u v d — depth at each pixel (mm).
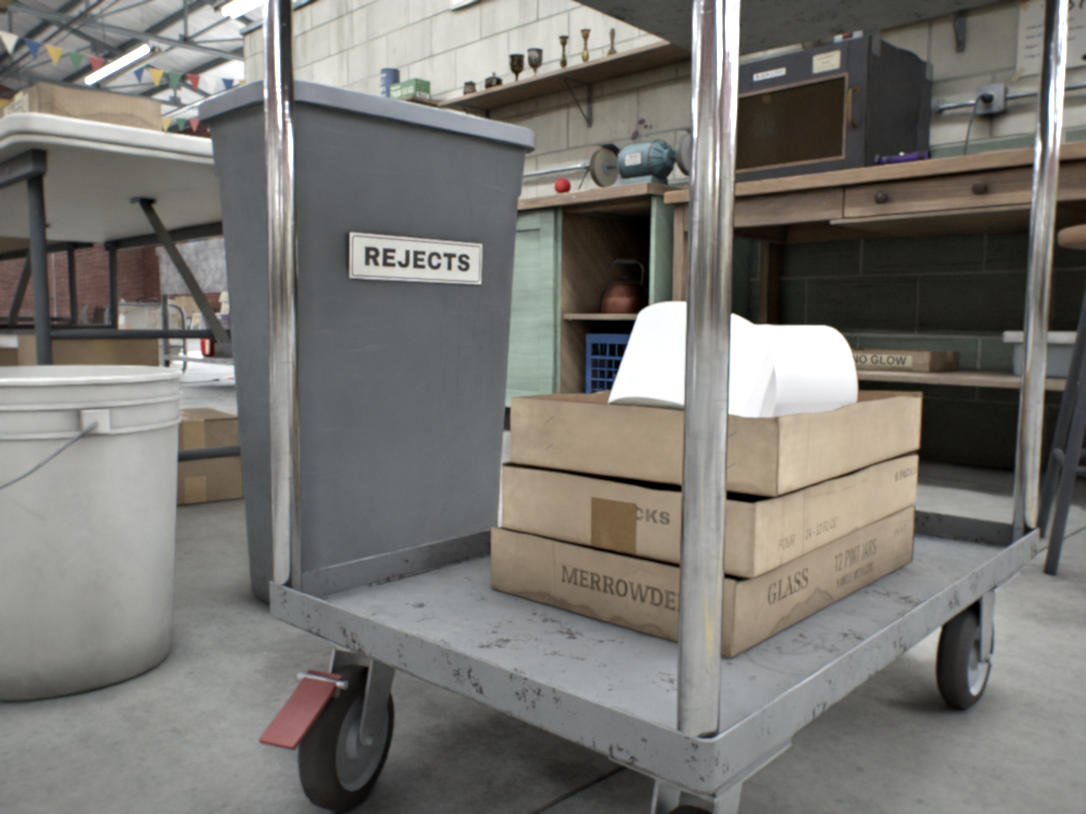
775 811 806
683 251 2877
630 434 775
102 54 19281
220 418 2150
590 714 558
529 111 4212
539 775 866
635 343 798
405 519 1425
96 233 2755
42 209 1501
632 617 769
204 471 2134
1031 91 2646
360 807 806
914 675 1123
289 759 892
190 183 1722
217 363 5311
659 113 3670
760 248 3249
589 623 789
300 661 1149
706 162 480
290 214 767
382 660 698
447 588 888
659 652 721
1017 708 1029
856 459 843
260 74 6048
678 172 3618
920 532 1141
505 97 4157
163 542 1121
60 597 1016
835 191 2488
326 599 848
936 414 2933
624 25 3775
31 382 971
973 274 2824
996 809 813
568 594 816
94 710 1000
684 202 2835
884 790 844
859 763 896
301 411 1282
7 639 1007
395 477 1402
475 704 1025
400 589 883
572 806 811
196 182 1709
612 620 784
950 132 2850
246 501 1390
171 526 1144
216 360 5319
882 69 2588
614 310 3279
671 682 661
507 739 940
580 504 806
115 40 18399
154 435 1084
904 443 964
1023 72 2683
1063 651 1212
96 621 1042
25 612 1005
